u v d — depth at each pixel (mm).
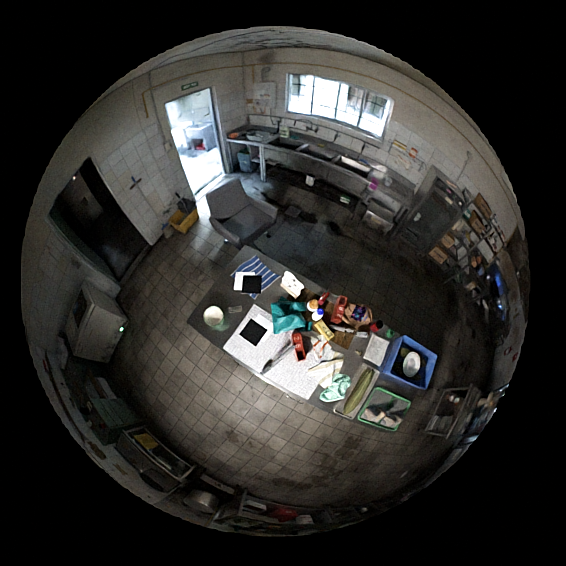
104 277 1867
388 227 2429
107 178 1199
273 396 1778
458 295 2212
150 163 1678
